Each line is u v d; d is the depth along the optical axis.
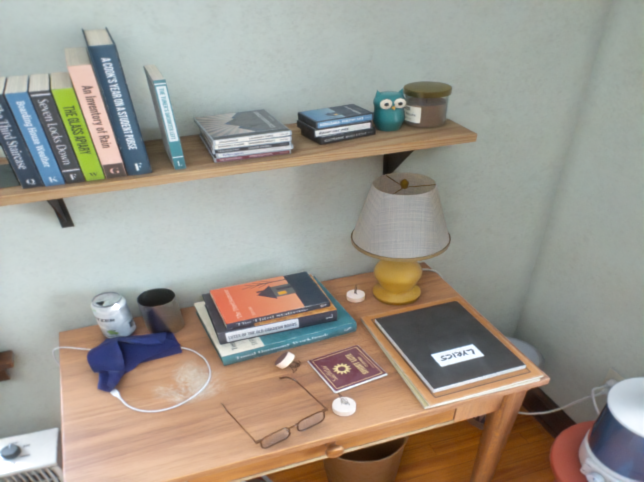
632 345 1.424
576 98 1.329
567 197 1.483
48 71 0.938
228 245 1.290
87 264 1.206
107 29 0.888
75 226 1.139
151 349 1.196
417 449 1.791
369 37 1.073
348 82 1.120
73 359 1.190
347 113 1.042
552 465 1.269
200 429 1.027
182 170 0.941
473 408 1.166
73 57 0.835
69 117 0.836
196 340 1.237
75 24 0.906
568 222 1.508
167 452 0.984
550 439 1.818
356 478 1.545
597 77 1.280
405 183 1.150
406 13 1.065
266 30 1.005
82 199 1.105
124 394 1.103
